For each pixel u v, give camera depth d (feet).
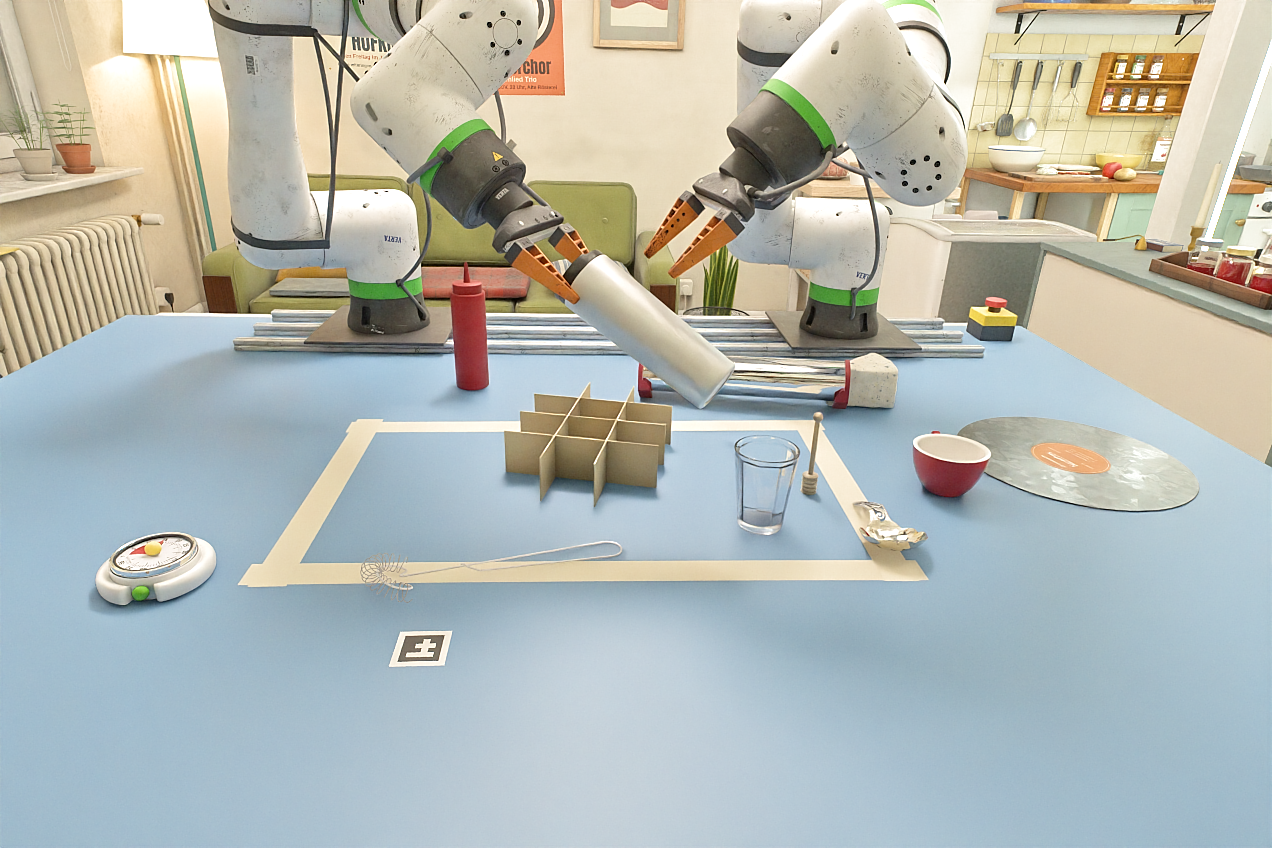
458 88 2.889
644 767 2.019
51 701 2.190
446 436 3.806
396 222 4.782
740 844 1.828
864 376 4.186
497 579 2.742
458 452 3.650
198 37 11.129
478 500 3.245
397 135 2.857
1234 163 8.450
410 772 1.988
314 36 3.877
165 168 12.513
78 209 10.446
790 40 3.971
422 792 1.935
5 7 10.037
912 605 2.676
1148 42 12.673
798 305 14.105
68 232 9.589
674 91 12.620
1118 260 7.592
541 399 3.813
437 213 12.415
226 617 2.525
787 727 2.157
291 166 4.275
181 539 2.761
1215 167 7.384
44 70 10.532
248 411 4.016
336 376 4.504
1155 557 3.001
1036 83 12.727
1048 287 8.376
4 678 2.268
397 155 2.914
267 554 2.852
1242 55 7.894
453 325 4.247
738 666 2.372
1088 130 13.146
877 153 2.875
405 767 2.002
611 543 2.973
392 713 2.166
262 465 3.481
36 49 10.436
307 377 4.477
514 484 3.380
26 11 10.269
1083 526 3.194
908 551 2.983
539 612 2.582
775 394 4.173
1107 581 2.845
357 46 12.170
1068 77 12.811
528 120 12.688
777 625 2.555
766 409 4.230
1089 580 2.847
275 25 3.759
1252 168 12.037
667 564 2.854
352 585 2.693
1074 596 2.755
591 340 5.252
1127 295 7.173
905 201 2.997
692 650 2.432
